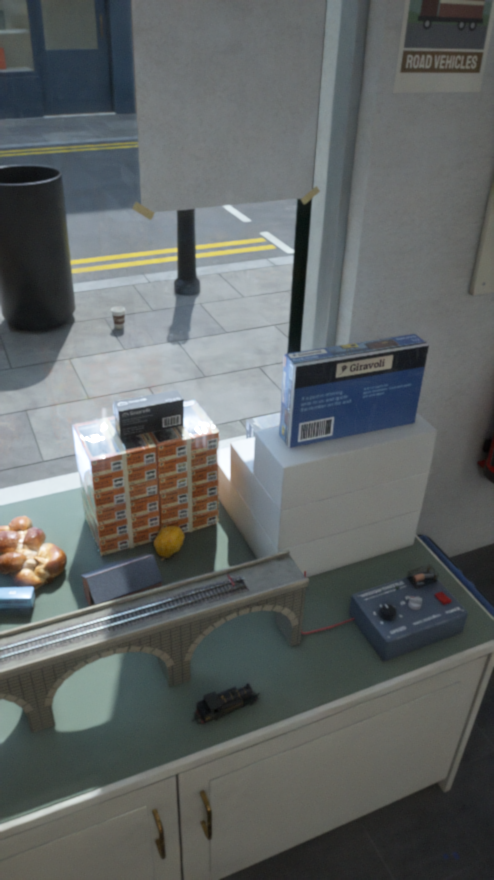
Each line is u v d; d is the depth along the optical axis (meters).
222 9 1.404
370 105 1.562
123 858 1.354
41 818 1.151
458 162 1.709
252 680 1.381
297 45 1.501
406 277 1.830
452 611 1.460
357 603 1.477
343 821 1.678
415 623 1.431
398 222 1.731
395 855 1.707
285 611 1.382
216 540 1.712
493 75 1.622
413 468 1.567
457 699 1.579
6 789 1.182
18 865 1.225
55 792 1.181
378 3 1.461
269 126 1.571
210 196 1.601
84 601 1.538
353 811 1.670
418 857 1.704
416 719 1.542
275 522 1.505
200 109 1.491
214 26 1.415
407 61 1.519
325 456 1.440
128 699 1.337
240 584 1.329
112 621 1.257
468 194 1.771
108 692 1.349
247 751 1.334
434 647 1.460
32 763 1.223
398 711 1.488
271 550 1.562
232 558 1.662
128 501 1.603
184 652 1.325
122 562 1.534
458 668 1.502
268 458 1.468
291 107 1.568
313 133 1.621
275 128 1.579
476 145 1.704
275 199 1.670
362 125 1.606
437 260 1.842
